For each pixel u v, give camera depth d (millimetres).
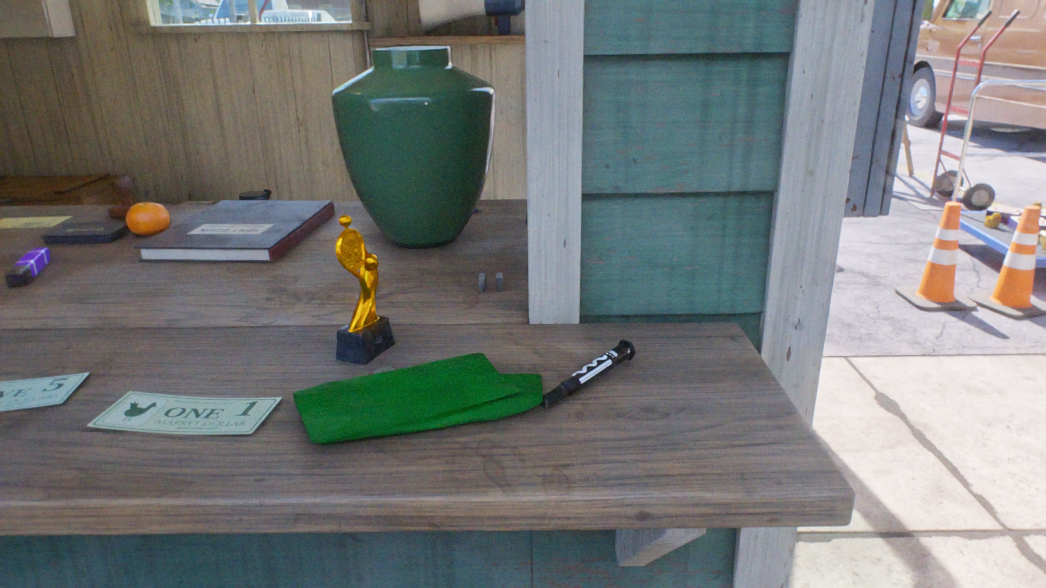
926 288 3371
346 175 2749
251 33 2570
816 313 869
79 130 2690
